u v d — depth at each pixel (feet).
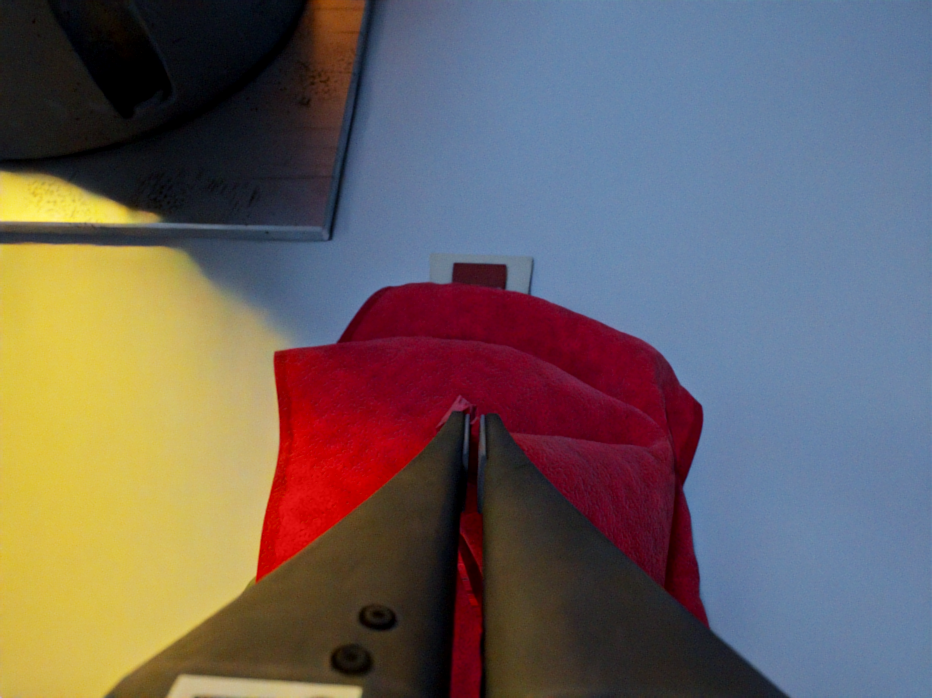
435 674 0.250
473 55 1.164
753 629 0.729
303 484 0.673
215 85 1.071
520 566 0.312
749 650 0.720
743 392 0.856
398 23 1.211
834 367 0.867
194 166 1.029
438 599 0.290
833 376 0.862
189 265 0.983
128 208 0.996
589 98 1.106
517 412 0.717
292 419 0.741
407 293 0.902
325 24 1.169
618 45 1.161
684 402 0.838
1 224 0.998
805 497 0.792
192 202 0.996
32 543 0.804
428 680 0.243
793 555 0.763
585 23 1.191
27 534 0.809
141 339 0.928
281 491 0.673
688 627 0.272
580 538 0.338
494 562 0.329
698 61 1.135
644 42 1.162
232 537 0.798
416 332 0.883
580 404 0.738
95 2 0.962
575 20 1.195
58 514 0.819
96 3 0.963
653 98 1.100
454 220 1.001
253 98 1.092
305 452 0.708
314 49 1.141
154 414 0.875
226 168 1.025
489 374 0.737
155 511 0.816
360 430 0.704
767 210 0.987
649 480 0.653
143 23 0.974
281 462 0.707
